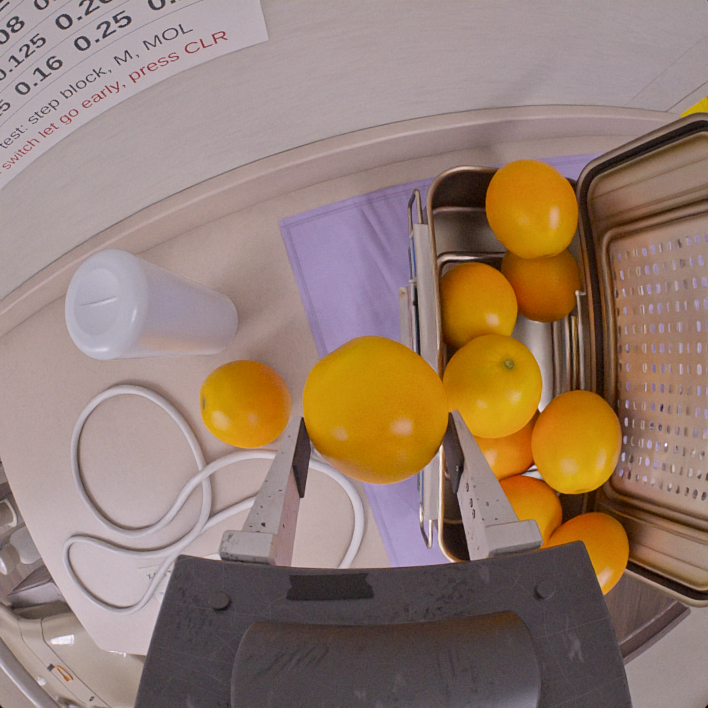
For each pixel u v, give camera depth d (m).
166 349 0.179
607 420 0.191
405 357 0.157
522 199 0.198
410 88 0.214
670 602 1.199
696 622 0.925
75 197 0.192
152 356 0.177
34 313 0.299
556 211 0.192
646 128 0.281
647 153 0.165
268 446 0.306
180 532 0.306
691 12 0.075
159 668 0.061
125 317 0.135
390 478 0.156
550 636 0.067
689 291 0.152
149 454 0.305
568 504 0.285
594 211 0.220
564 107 0.255
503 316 0.235
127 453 0.305
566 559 0.087
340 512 0.307
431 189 0.232
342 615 0.081
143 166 0.202
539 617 0.073
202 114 0.178
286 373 0.305
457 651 0.058
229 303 0.264
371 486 0.306
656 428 0.180
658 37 0.126
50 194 0.172
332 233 0.304
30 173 0.141
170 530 0.306
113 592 0.306
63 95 0.104
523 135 0.290
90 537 0.302
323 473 0.306
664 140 0.147
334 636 0.066
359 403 0.145
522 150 0.305
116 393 0.297
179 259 0.303
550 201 0.191
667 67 0.166
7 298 0.252
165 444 0.305
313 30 0.138
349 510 0.307
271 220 0.304
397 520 0.307
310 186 0.304
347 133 0.254
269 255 0.304
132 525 0.305
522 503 0.216
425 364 0.163
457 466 0.150
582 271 0.242
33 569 1.162
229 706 0.055
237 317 0.275
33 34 0.057
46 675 0.650
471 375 0.205
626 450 0.204
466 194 0.277
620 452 0.209
